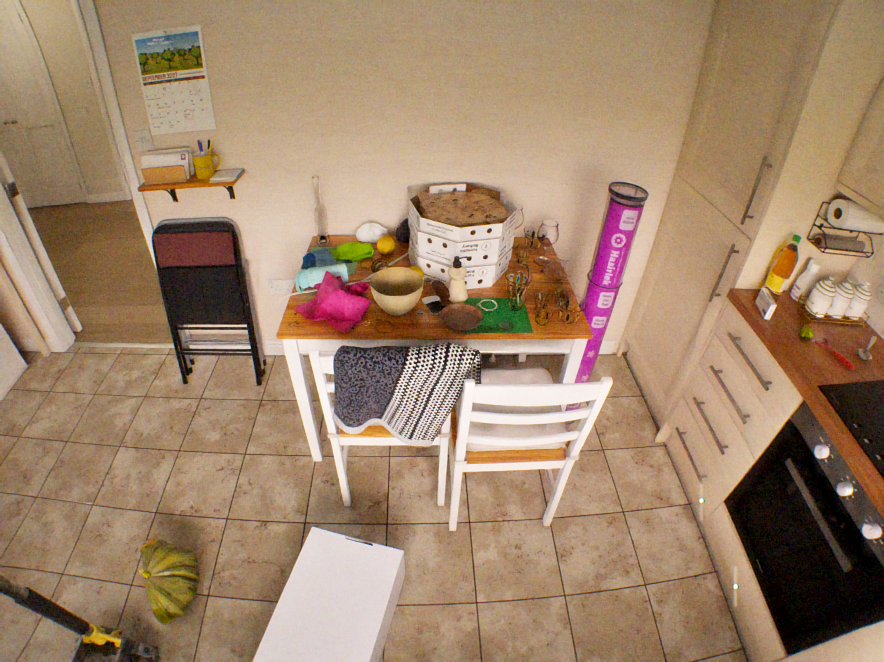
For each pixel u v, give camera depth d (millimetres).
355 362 1240
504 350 1604
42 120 3507
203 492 1799
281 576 1555
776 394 1297
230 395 2236
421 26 1520
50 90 3337
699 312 1769
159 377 2298
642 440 2114
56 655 1206
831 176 1240
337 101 1681
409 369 1253
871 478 883
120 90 1551
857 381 1156
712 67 1528
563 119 1763
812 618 1016
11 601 1314
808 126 1136
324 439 2064
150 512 1694
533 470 1978
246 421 2115
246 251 2080
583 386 1210
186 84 1570
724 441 1566
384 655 1362
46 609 943
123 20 1384
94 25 1365
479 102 1713
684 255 1874
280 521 1733
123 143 1678
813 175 1240
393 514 1791
